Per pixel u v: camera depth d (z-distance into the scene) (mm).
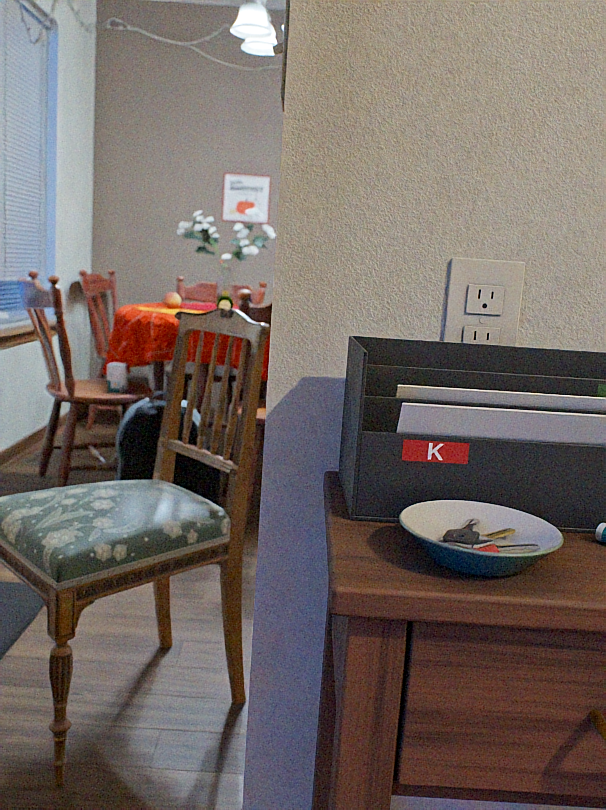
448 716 491
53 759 1433
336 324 737
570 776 498
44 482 3319
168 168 4592
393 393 662
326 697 726
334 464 760
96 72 4501
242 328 1694
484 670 486
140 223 4646
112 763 1520
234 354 3101
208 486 2872
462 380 662
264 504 767
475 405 621
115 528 1480
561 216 719
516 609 466
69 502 1563
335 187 715
